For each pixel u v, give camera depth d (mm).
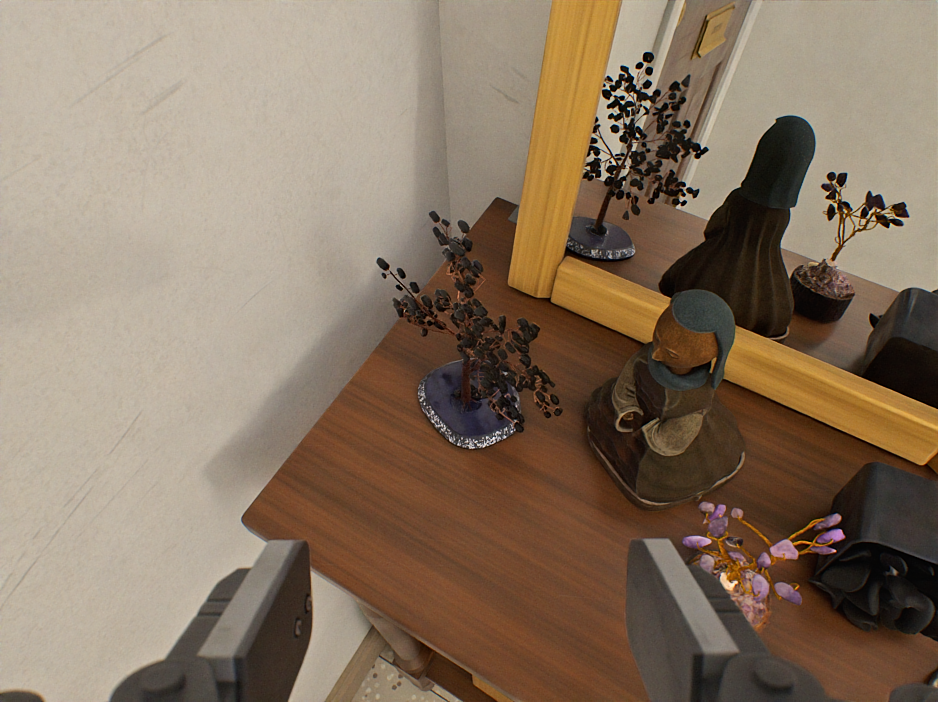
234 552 565
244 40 342
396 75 475
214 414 456
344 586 395
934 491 365
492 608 385
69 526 380
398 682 1124
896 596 331
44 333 311
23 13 246
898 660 368
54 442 344
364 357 627
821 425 448
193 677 86
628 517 414
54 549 377
